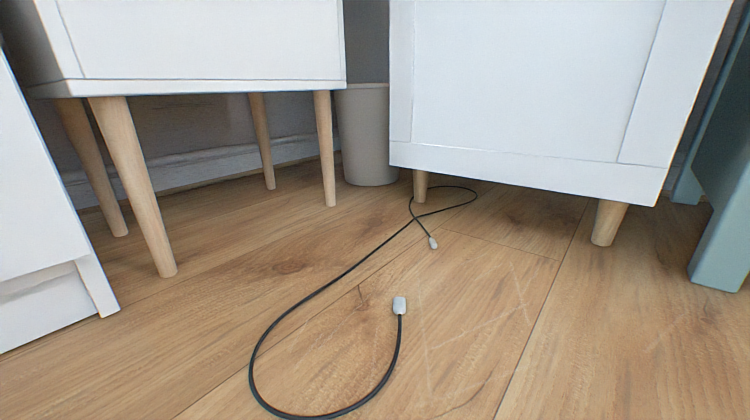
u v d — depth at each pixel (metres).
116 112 0.329
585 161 0.398
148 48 0.323
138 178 0.360
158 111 0.728
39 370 0.281
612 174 0.384
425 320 0.327
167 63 0.340
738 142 0.382
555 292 0.365
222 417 0.236
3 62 0.234
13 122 0.244
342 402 0.244
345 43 1.034
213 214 0.632
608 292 0.362
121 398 0.253
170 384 0.264
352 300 0.362
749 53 0.445
